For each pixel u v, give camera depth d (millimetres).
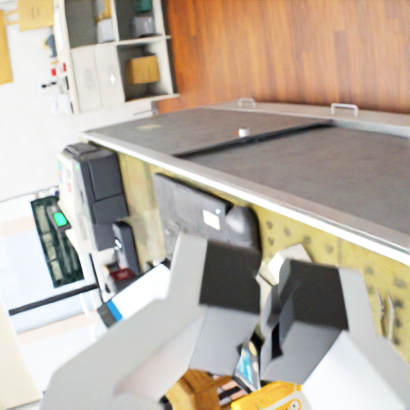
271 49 1880
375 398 53
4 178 2841
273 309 75
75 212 1398
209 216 749
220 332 63
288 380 70
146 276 996
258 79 2042
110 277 1188
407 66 1258
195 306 59
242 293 63
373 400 54
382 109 1418
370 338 59
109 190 1263
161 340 52
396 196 623
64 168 1450
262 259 663
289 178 786
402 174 724
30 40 2689
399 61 1281
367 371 55
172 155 1031
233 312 60
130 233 1329
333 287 68
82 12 2806
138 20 2702
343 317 62
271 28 1830
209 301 60
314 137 1126
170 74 2843
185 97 2819
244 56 2087
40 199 3122
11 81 2687
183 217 861
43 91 2826
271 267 564
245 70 2117
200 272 65
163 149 1101
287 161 909
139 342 51
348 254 479
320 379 65
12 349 3194
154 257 1198
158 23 2723
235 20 2057
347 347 59
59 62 2724
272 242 624
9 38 2609
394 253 409
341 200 639
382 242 430
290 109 1587
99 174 1236
